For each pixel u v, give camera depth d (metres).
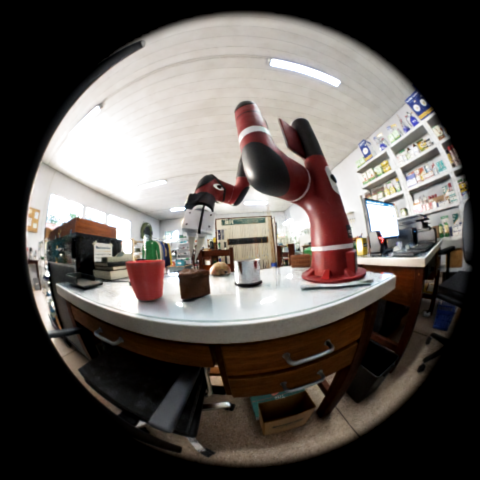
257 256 4.395
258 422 0.222
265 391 0.187
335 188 0.330
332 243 0.308
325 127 1.979
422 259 0.226
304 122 0.364
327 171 0.339
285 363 0.199
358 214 2.920
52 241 0.255
